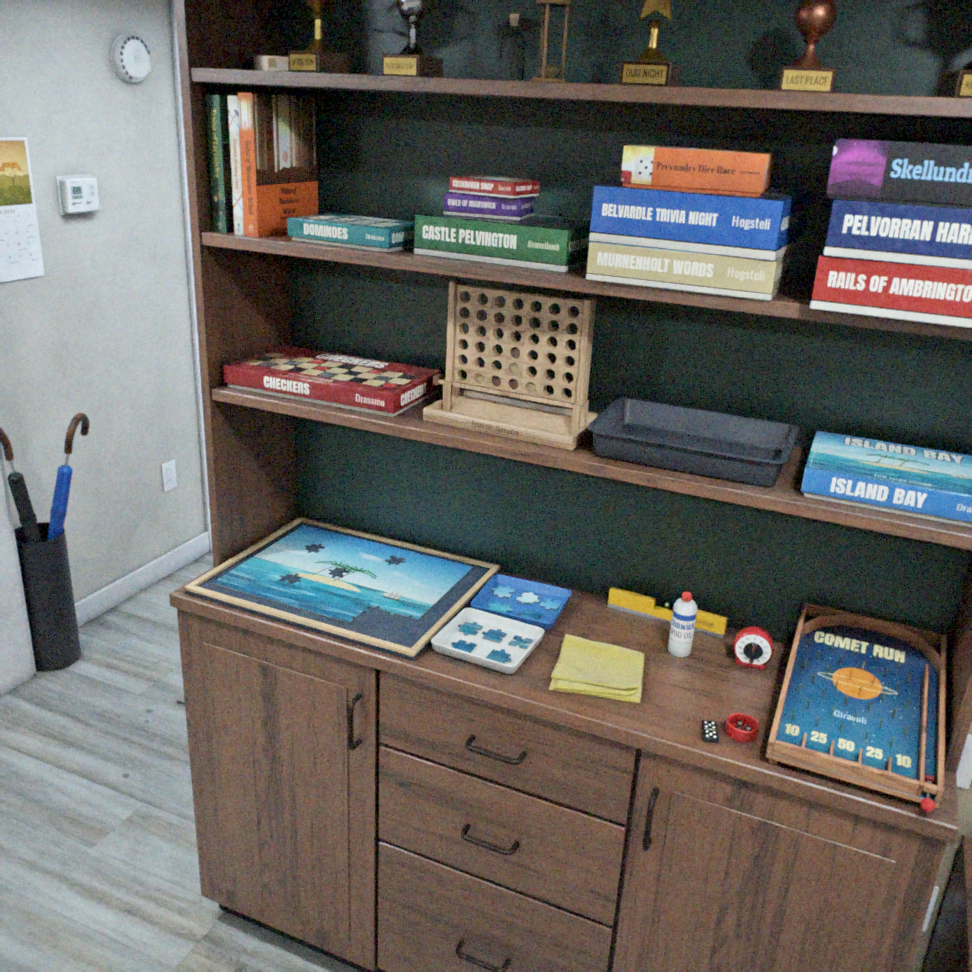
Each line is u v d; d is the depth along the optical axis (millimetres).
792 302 1293
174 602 1798
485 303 1773
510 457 1551
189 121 1589
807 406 1591
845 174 1187
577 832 1588
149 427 3416
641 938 1606
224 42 1622
